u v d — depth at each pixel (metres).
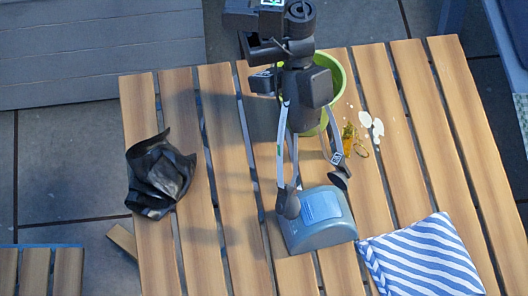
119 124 2.545
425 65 1.715
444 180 1.589
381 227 1.543
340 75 1.572
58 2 2.232
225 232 1.538
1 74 2.418
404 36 2.704
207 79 1.698
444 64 1.716
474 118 1.654
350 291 1.484
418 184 1.585
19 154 2.495
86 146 2.509
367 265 1.505
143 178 1.540
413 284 1.483
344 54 1.727
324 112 1.567
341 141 1.575
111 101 2.584
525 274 1.497
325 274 1.500
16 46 2.339
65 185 2.446
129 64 2.455
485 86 2.613
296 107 1.431
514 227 1.542
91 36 2.347
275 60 1.381
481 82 2.620
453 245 1.497
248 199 1.570
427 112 1.661
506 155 2.495
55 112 2.566
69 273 1.795
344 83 1.554
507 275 1.497
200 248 1.523
